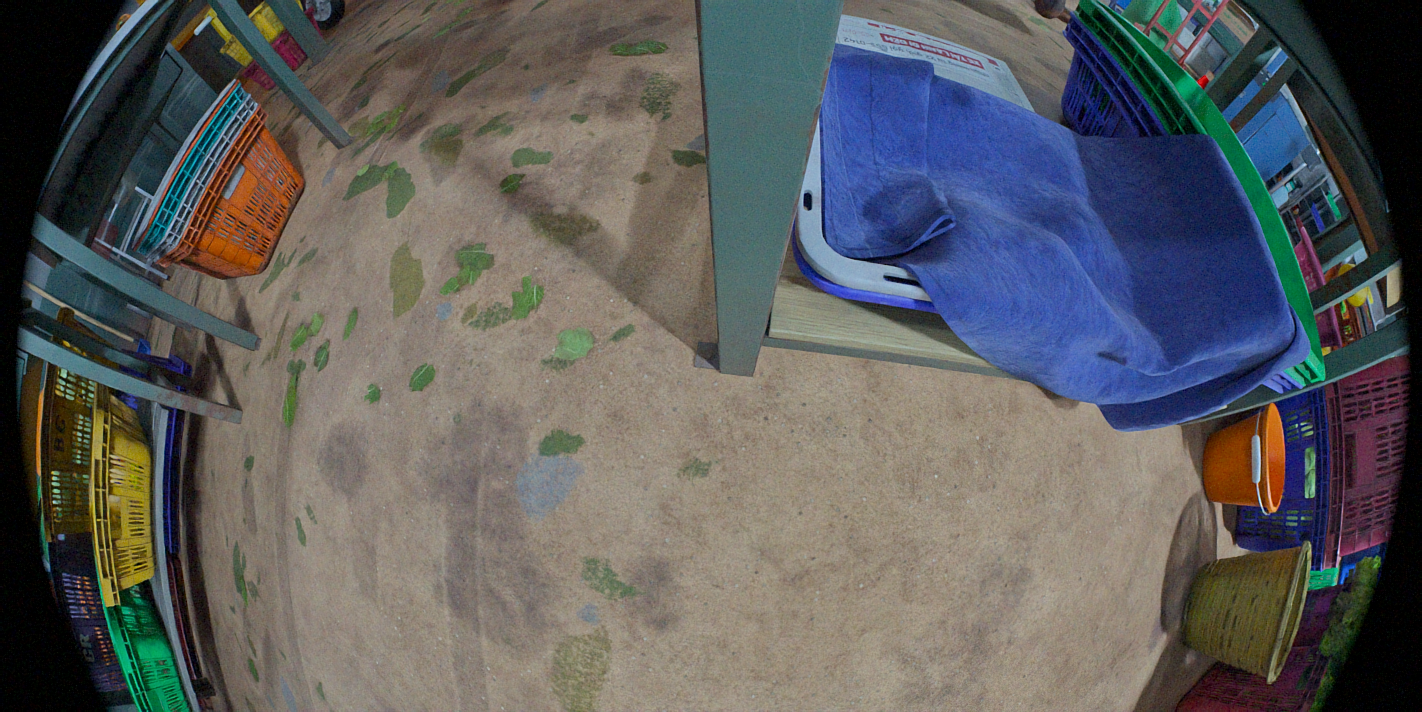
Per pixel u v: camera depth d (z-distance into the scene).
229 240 0.418
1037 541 0.395
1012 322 0.233
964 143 0.315
